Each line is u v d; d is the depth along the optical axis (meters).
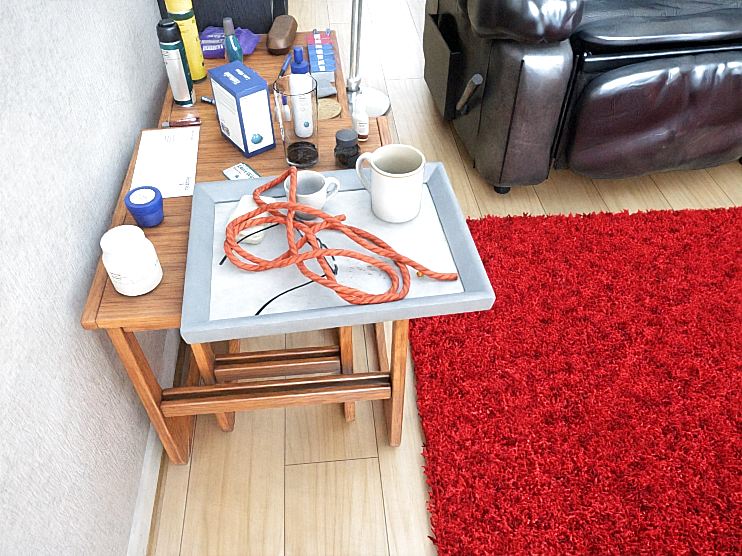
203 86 1.352
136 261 0.827
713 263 1.572
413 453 1.233
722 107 1.576
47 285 0.810
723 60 1.507
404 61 2.441
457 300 0.815
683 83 1.514
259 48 1.484
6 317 0.703
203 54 1.437
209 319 0.822
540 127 1.587
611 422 1.243
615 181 1.873
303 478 1.196
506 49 1.479
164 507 1.156
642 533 1.093
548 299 1.492
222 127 1.136
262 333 0.802
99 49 1.067
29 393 0.743
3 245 0.708
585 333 1.409
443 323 1.438
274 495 1.172
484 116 1.660
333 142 1.139
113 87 1.127
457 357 1.370
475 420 1.253
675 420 1.250
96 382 0.951
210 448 1.243
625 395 1.303
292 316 0.794
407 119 2.132
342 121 1.191
